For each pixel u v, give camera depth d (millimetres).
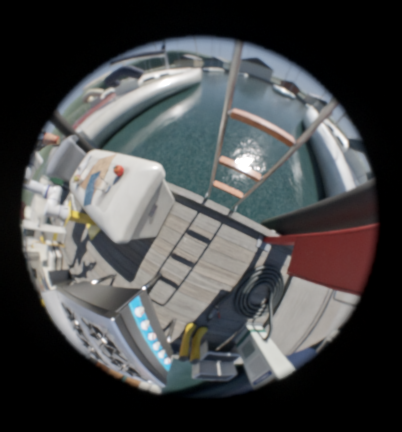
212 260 919
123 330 184
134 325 258
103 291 371
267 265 864
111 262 885
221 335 701
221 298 828
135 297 372
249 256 922
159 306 796
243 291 804
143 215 569
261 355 271
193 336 675
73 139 346
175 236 967
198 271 895
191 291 847
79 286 330
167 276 879
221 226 990
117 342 138
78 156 499
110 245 930
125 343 146
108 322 165
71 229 953
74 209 1041
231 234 973
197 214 1016
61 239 831
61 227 952
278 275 825
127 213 428
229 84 123
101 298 291
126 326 216
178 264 908
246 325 707
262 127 202
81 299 210
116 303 286
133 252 924
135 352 145
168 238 963
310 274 237
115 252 915
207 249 942
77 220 690
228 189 682
